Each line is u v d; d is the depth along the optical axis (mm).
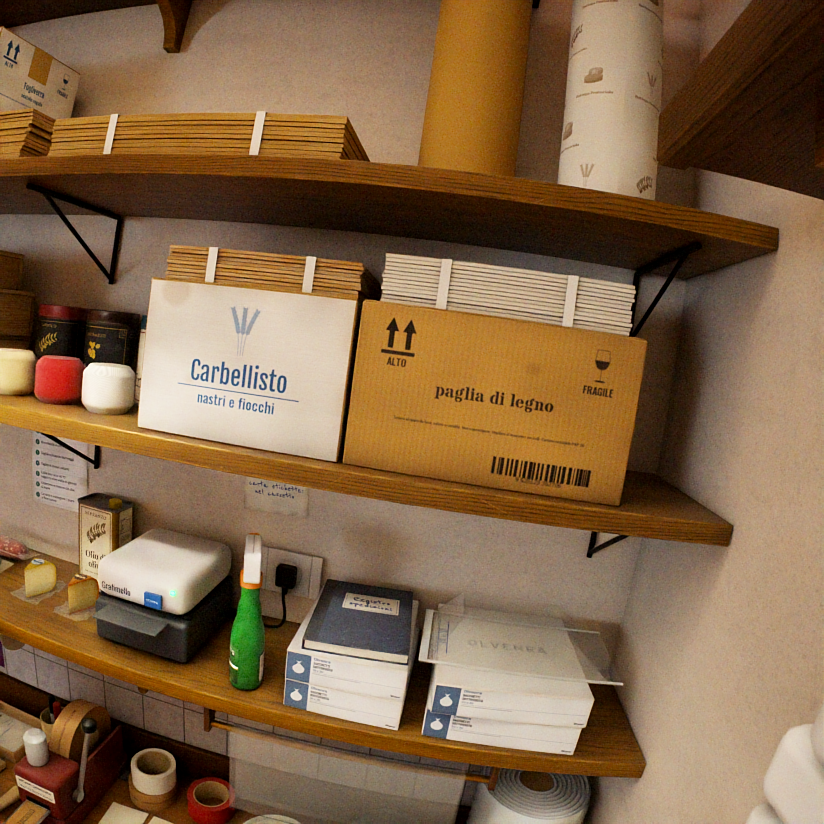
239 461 655
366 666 711
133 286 970
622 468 627
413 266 659
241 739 1013
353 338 664
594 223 629
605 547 833
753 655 491
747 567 547
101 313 853
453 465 655
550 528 919
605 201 583
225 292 671
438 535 942
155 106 938
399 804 976
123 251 967
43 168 658
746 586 540
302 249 929
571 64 707
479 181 598
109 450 1003
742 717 477
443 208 678
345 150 635
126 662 753
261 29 904
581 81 684
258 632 755
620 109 656
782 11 173
